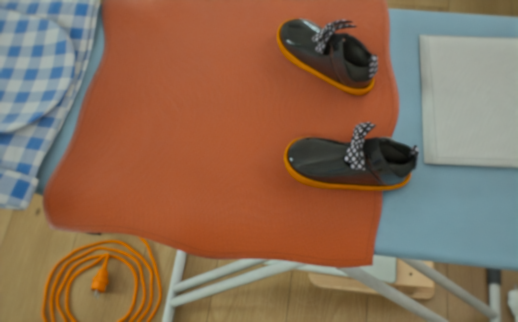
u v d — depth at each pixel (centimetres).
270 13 91.2
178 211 76.8
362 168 71.7
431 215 75.5
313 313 161.7
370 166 72.8
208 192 78.2
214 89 85.5
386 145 75.5
